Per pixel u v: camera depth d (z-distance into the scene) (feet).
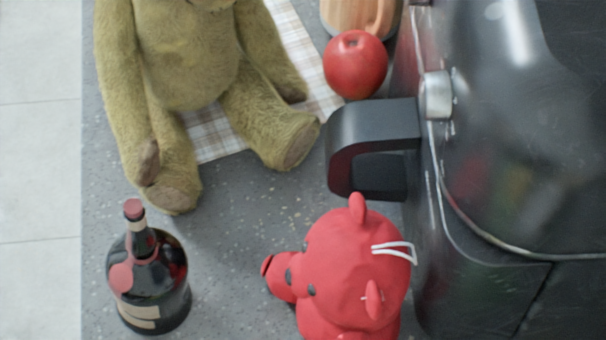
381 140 2.238
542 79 1.680
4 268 5.809
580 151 1.671
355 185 2.428
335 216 2.121
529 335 2.325
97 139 2.773
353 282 2.038
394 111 2.277
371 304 2.005
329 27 2.949
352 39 2.740
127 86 2.424
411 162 2.392
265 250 2.595
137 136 2.421
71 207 6.058
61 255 5.871
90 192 2.675
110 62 2.422
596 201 1.758
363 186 2.433
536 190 1.762
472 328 2.255
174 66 2.509
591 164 1.688
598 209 1.785
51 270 5.813
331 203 2.682
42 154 6.267
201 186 2.630
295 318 2.490
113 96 2.425
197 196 2.648
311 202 2.682
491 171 1.809
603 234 1.875
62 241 5.924
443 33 1.958
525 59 1.704
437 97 1.881
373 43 2.723
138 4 2.367
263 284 2.540
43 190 6.118
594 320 2.268
